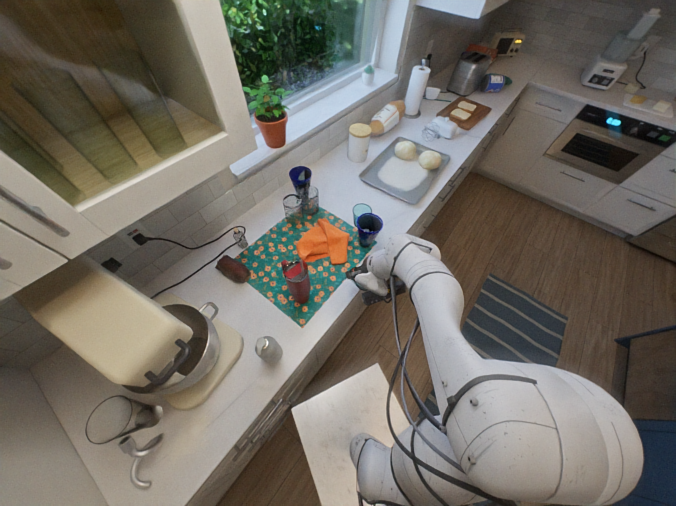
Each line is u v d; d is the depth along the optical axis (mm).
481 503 1250
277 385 697
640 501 1110
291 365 726
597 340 1738
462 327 1747
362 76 1288
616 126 1772
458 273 1997
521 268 2046
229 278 874
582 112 1831
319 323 798
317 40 3263
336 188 1150
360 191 1145
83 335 415
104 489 568
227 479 993
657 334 1504
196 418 647
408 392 1515
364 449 509
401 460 320
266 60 2857
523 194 2549
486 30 2262
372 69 1265
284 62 3055
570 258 2122
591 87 1868
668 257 2075
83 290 451
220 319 793
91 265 483
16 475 470
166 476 584
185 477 584
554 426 150
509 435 149
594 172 2018
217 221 949
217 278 872
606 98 1775
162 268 867
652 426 1240
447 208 2396
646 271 2078
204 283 860
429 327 266
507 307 1844
